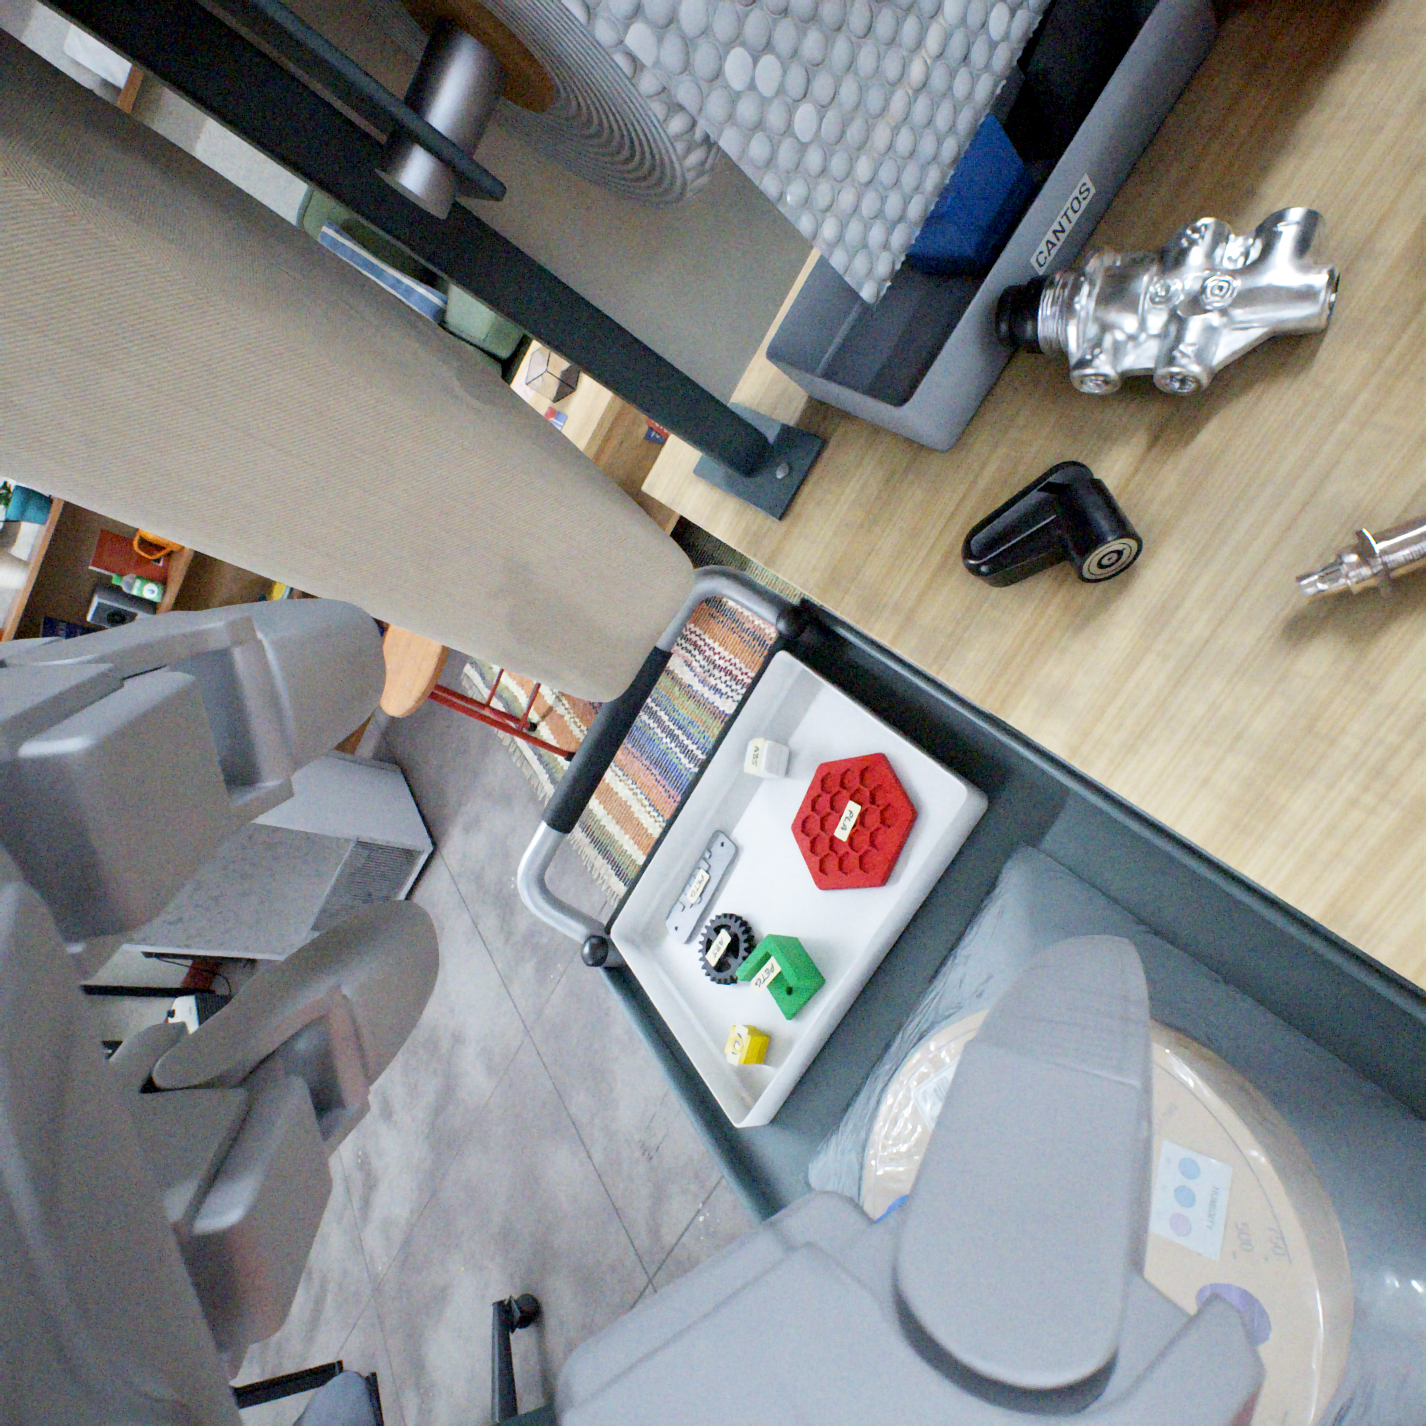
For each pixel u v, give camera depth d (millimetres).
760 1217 535
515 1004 2098
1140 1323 53
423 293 2377
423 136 265
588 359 446
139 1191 60
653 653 646
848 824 571
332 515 268
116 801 77
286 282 260
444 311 2435
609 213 436
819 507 492
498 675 2197
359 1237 2337
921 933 524
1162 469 355
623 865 1933
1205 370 330
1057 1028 75
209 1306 97
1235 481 333
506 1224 1917
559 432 365
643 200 333
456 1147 2124
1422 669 277
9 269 202
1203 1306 50
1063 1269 52
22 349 211
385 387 264
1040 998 80
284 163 343
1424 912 262
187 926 2270
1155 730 331
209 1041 117
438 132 267
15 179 199
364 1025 134
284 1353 2466
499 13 251
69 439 227
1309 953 385
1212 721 317
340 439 258
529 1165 1911
